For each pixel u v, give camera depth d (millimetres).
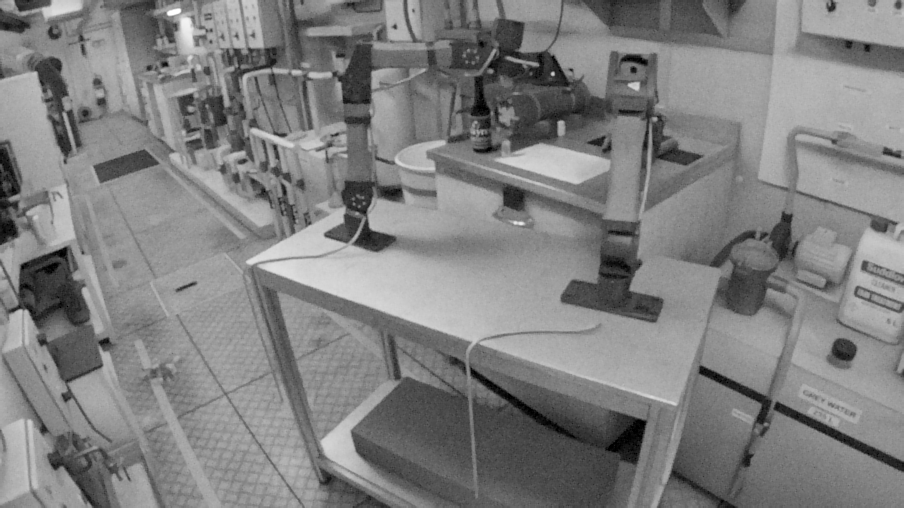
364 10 2736
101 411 1407
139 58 6925
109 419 1431
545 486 1255
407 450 1396
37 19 7481
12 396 896
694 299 956
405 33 2096
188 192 4223
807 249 1280
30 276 2585
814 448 1064
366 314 1041
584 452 1341
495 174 1422
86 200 4349
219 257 3083
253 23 2898
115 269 3039
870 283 1056
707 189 1428
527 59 1130
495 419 1479
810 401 1044
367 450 1471
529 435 1414
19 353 897
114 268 3053
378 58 1073
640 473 822
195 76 4908
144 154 5612
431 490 1376
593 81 1825
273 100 3241
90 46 8290
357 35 2633
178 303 2632
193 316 2513
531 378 867
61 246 2028
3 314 892
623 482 1348
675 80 1578
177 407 1923
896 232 1008
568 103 1719
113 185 4667
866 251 1046
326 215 2510
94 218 3898
